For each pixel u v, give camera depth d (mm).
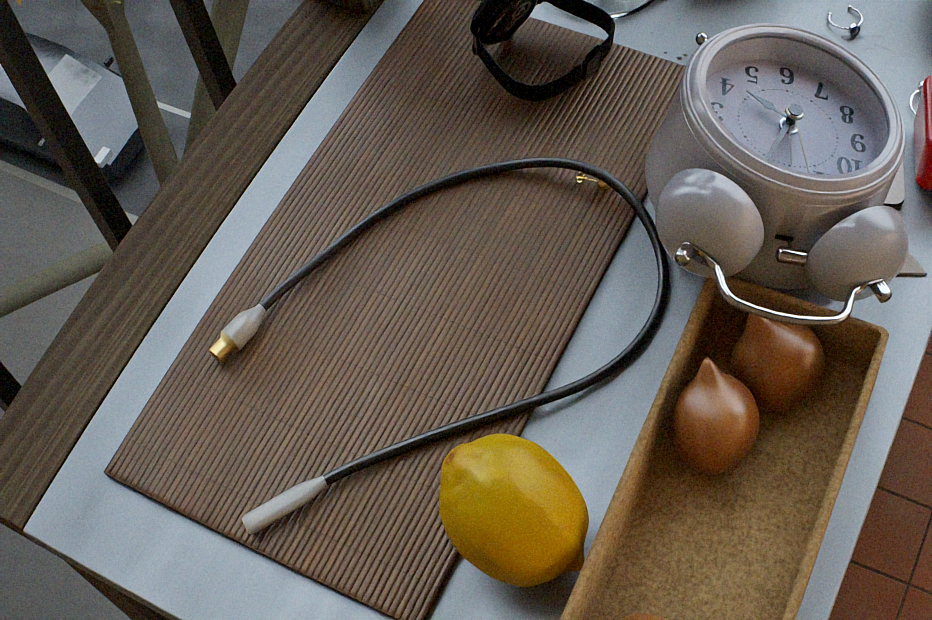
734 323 559
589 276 572
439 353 552
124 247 586
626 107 622
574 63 636
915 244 587
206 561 507
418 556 505
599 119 618
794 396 524
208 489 518
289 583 503
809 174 507
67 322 564
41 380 549
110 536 511
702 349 553
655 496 519
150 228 591
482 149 608
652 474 524
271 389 542
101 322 564
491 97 625
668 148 540
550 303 565
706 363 503
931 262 582
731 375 547
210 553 508
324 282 570
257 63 644
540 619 497
